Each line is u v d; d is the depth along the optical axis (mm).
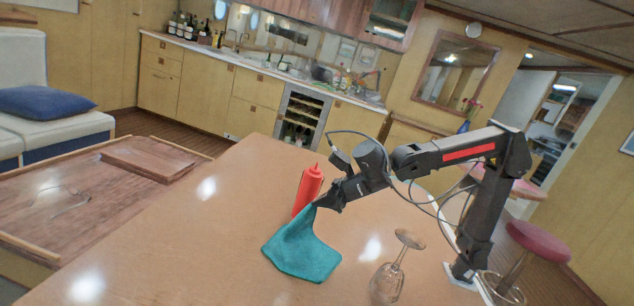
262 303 532
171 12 3235
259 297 542
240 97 2932
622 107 2744
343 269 684
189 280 530
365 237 840
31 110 1524
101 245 542
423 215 1099
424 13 2914
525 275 2476
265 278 588
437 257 856
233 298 523
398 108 3254
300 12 2820
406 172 593
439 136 2953
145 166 1291
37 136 1492
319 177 759
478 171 1463
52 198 1014
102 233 940
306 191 770
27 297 421
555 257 1498
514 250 2862
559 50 2813
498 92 3023
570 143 3217
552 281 2522
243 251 640
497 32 2855
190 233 641
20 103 1525
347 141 2882
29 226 881
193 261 573
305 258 672
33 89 1665
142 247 566
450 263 812
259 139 1322
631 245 2264
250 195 862
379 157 585
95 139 1875
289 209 856
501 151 614
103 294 460
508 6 2220
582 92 5377
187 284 521
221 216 729
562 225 2963
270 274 602
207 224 686
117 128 2701
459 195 3016
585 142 3028
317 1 2763
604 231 2523
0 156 1350
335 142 2907
